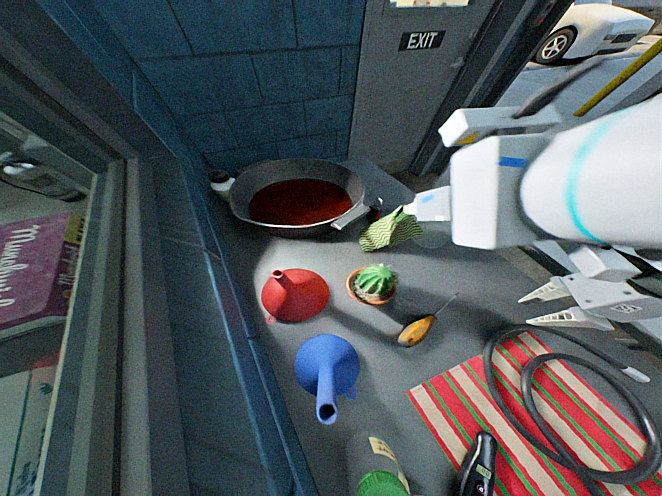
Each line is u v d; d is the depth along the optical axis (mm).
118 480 152
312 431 281
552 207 109
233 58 737
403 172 2102
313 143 1204
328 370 235
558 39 4827
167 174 474
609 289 232
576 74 125
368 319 376
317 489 248
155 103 612
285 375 321
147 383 192
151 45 637
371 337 357
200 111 843
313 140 1185
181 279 304
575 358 328
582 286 259
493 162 118
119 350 204
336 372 280
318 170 584
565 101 3486
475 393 307
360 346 348
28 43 288
